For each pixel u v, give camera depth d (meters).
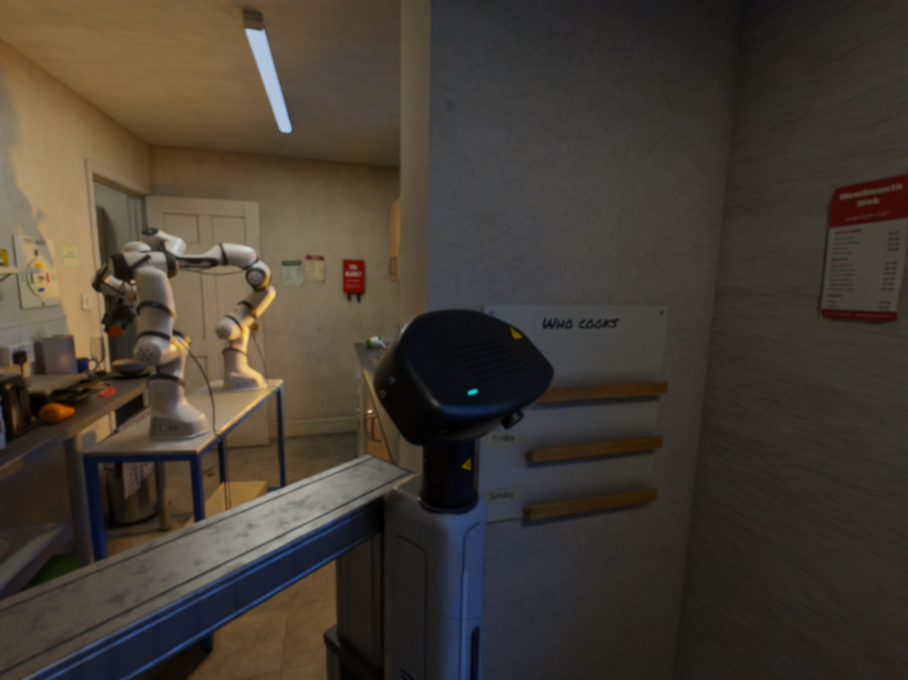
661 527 0.951
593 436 0.849
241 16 1.571
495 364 0.422
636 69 0.776
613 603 0.942
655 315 0.851
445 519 0.438
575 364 0.813
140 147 3.035
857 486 0.658
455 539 0.438
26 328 1.854
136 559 0.385
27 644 0.294
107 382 2.017
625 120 0.785
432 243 0.714
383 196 3.707
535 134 0.739
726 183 0.868
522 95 0.723
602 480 0.871
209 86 2.171
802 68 0.723
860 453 0.654
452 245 0.724
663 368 0.890
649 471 0.903
